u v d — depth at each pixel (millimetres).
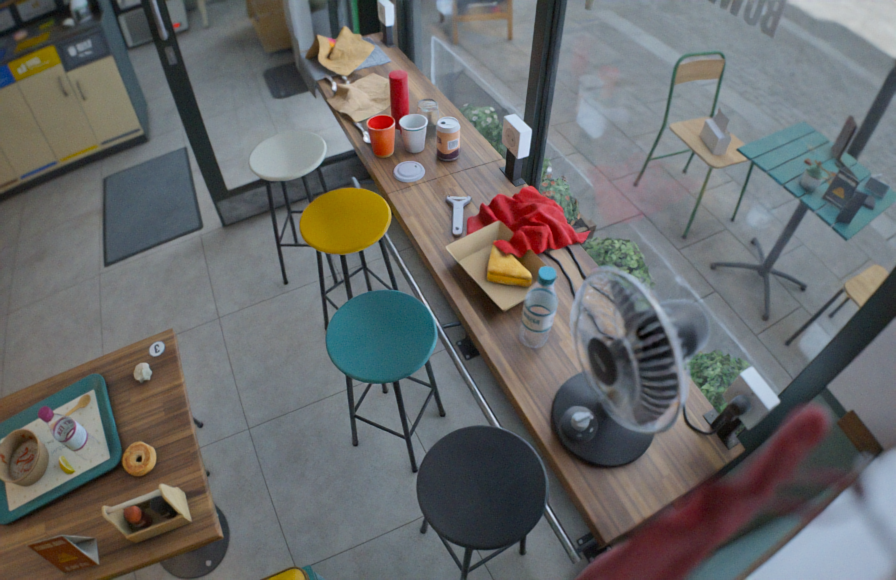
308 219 1739
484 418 2029
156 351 1305
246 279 2422
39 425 1140
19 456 1060
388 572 1657
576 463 950
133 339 2188
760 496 353
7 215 2713
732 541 1168
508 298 1182
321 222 1733
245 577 1610
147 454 1100
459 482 1215
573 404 997
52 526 989
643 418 765
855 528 430
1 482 1029
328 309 2327
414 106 1659
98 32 2424
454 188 1407
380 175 1436
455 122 1413
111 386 1233
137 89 3127
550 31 1215
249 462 1875
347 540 1719
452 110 1648
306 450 1919
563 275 1229
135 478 1088
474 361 2185
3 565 910
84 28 2356
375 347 1440
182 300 2334
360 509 1791
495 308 1165
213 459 1871
